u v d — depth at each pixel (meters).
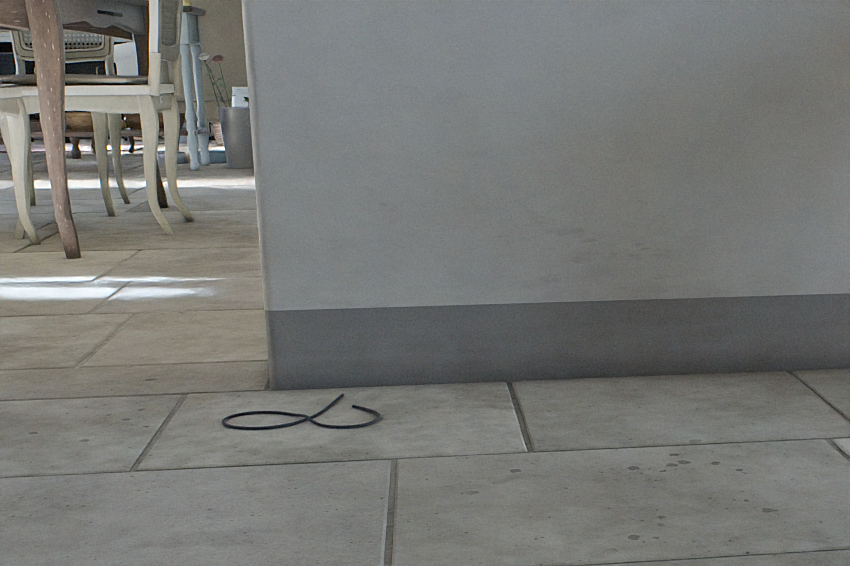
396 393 2.026
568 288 2.085
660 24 2.002
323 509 1.499
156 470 1.654
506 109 1.999
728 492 1.553
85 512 1.491
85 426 1.848
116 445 1.755
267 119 1.948
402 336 2.063
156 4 3.779
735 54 2.032
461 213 2.028
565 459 1.686
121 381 2.111
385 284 2.038
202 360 2.261
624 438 1.778
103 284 3.058
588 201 2.054
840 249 2.139
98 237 3.898
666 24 2.004
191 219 4.284
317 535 1.416
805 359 2.178
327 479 1.608
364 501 1.526
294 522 1.456
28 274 3.208
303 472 1.636
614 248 2.080
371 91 1.961
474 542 1.392
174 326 2.559
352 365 2.063
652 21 1.999
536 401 1.975
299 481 1.600
